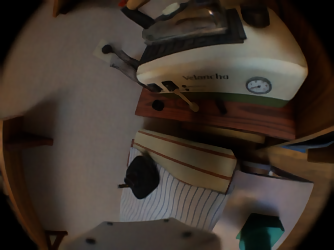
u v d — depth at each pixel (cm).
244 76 12.7
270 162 65.6
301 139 10.4
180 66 17.2
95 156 36.7
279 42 6.5
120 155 46.0
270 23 6.6
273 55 7.5
